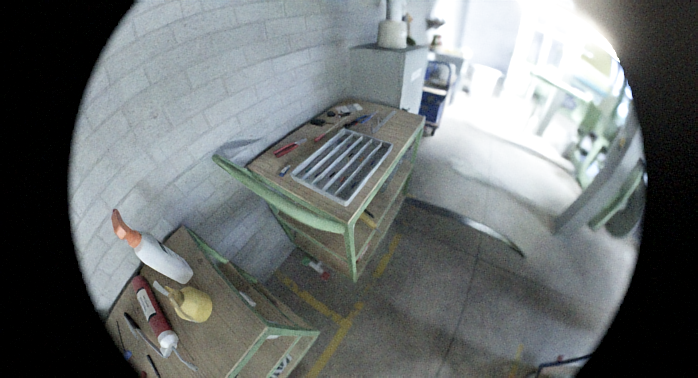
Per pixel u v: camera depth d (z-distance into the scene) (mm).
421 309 1047
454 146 2203
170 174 473
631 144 460
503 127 2606
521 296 1004
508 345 798
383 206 960
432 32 2213
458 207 1577
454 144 2233
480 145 2230
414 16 1527
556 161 2041
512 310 952
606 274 862
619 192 859
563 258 1124
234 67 527
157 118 378
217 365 269
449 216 1508
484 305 1013
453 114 2823
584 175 1602
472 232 1401
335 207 557
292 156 729
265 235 1017
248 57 552
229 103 574
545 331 781
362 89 1137
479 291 1083
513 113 3042
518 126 2674
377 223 894
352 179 627
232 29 448
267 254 1090
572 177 1812
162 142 418
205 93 483
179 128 453
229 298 386
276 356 508
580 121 1664
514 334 838
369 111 984
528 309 928
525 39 2404
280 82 723
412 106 1323
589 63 2248
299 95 847
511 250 1259
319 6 675
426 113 2159
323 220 409
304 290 1147
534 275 1088
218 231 723
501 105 3271
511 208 1539
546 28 2141
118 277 324
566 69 1541
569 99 3022
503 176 1834
